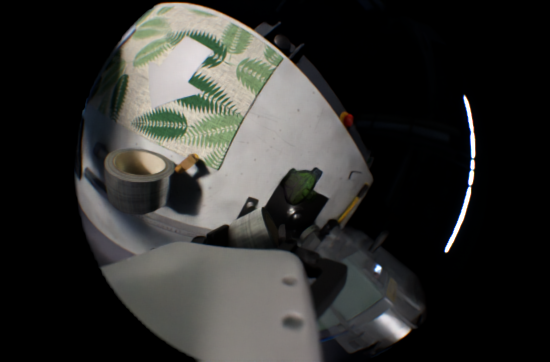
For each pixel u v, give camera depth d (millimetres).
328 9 648
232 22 100
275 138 222
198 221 208
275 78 178
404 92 635
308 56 901
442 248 596
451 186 1044
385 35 344
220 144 180
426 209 1519
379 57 542
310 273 61
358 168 416
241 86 160
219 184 204
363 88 988
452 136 435
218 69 133
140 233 141
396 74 557
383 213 2413
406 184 1967
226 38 113
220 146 181
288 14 605
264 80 171
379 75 704
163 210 164
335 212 458
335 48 961
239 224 125
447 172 1138
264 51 148
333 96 280
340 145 316
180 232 176
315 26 755
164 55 78
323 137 276
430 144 637
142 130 107
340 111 311
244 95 168
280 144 232
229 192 219
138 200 72
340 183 389
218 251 54
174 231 169
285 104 205
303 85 204
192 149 161
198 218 206
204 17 72
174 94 117
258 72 161
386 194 1130
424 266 836
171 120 130
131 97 75
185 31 73
